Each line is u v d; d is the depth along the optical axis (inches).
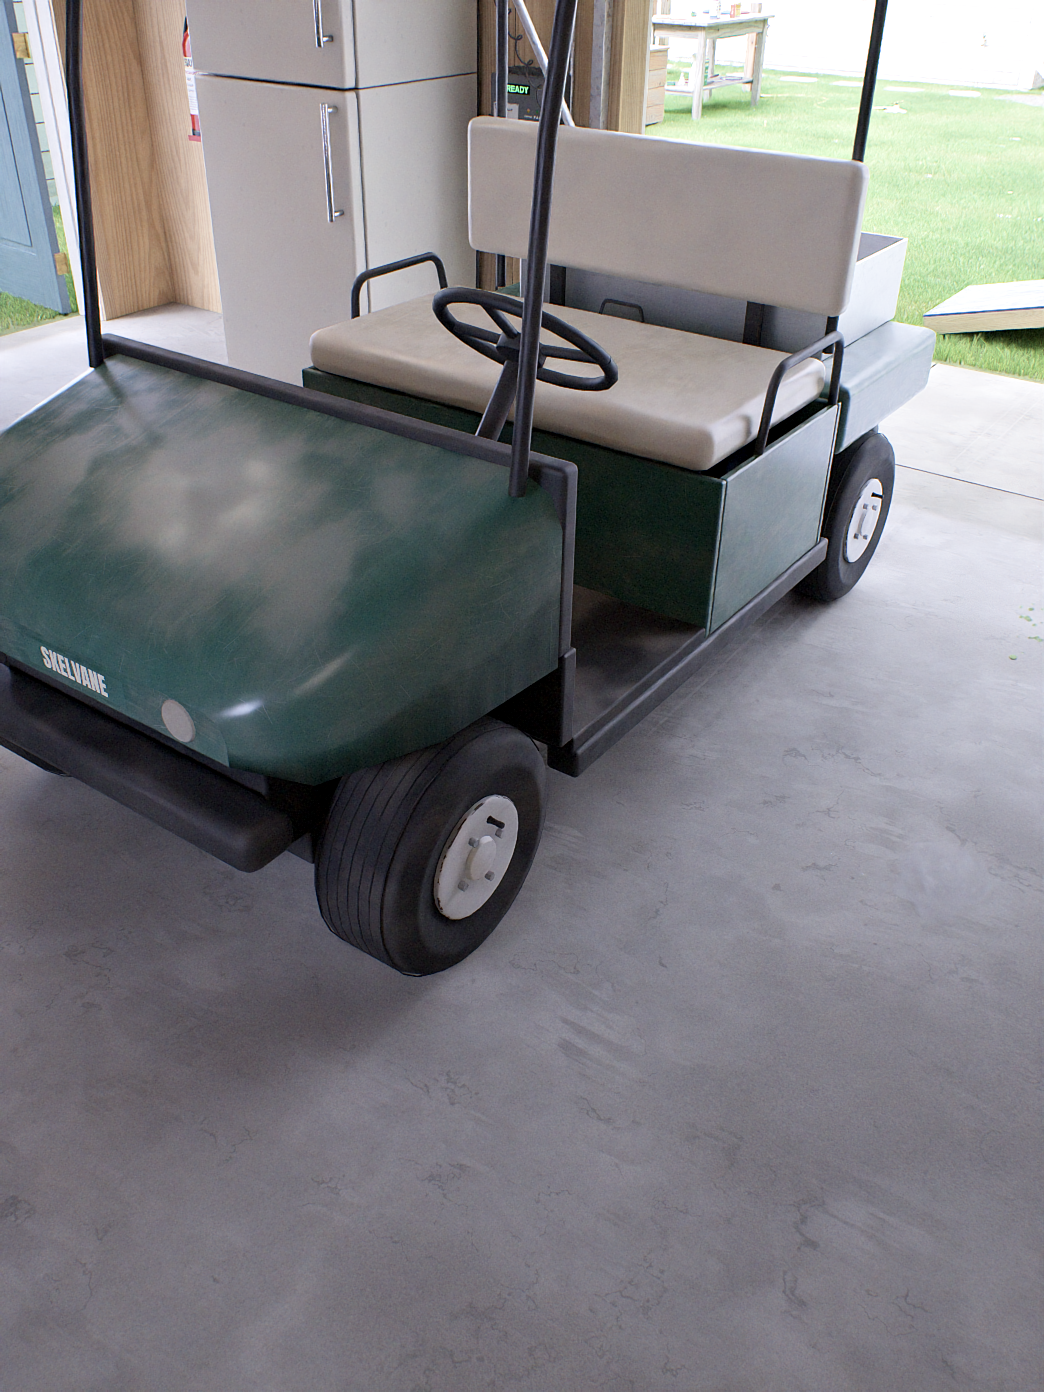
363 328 110.92
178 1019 79.34
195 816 71.98
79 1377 60.06
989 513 147.89
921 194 310.97
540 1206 68.30
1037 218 283.36
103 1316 62.66
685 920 87.74
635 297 121.45
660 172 108.45
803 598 129.00
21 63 191.38
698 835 95.80
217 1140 71.64
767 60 549.23
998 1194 69.33
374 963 83.77
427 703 70.66
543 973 83.20
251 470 77.92
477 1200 68.56
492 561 71.21
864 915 88.43
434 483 74.45
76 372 187.23
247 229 163.74
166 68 197.08
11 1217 67.28
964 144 375.77
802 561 112.17
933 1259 65.93
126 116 201.06
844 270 103.07
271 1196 68.59
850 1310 63.47
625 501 98.13
